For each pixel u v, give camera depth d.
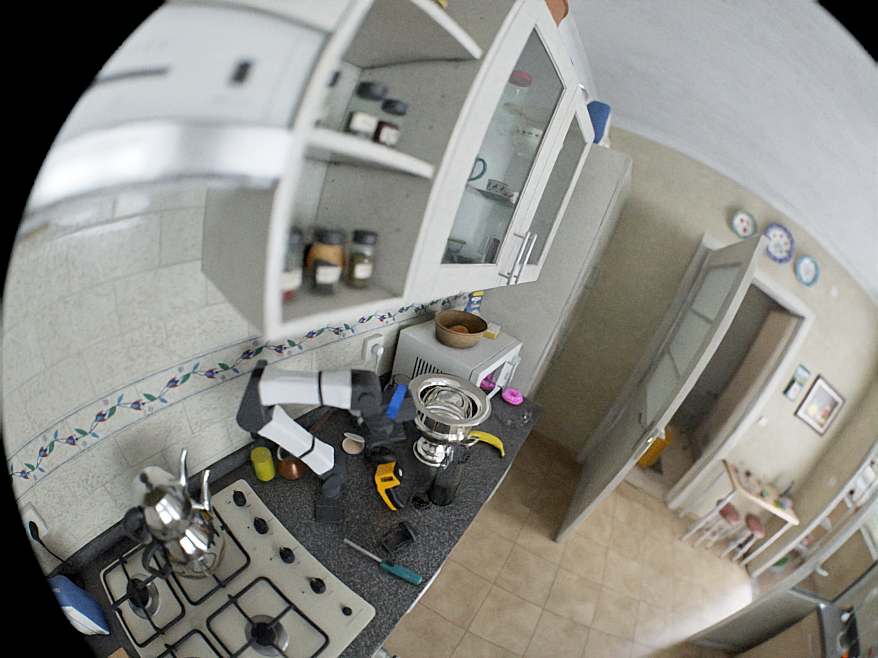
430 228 0.474
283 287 0.335
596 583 1.550
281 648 0.311
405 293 0.512
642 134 1.551
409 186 0.437
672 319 1.925
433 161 0.406
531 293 1.422
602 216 1.168
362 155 0.287
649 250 1.853
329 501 0.676
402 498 0.789
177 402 0.411
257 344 0.583
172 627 0.182
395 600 0.528
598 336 2.215
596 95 1.351
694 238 1.682
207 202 0.306
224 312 0.464
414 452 0.953
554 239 1.291
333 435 0.884
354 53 0.303
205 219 0.321
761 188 1.278
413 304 1.139
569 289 1.341
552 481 2.301
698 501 2.153
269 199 0.225
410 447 0.972
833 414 1.426
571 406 2.491
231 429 0.587
